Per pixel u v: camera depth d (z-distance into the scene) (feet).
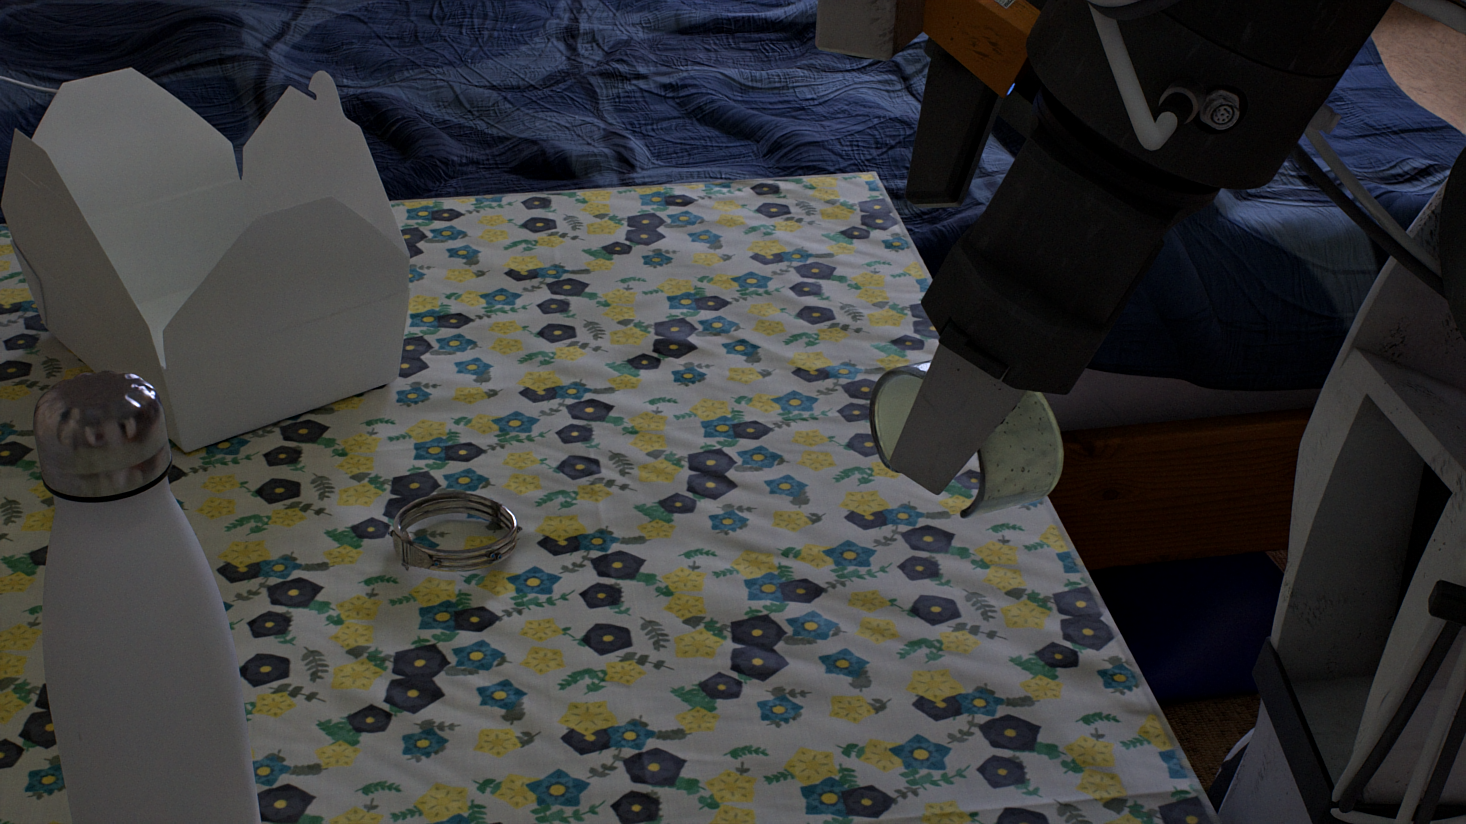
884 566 3.648
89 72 7.209
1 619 3.515
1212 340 5.973
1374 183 6.309
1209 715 6.999
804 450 3.994
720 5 7.807
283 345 3.988
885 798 3.110
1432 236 2.965
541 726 3.260
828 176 5.147
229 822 2.687
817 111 6.932
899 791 3.124
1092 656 3.418
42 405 2.426
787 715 3.283
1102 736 3.237
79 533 2.467
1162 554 6.357
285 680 3.365
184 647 2.539
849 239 4.826
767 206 4.990
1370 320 3.018
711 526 3.761
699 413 4.119
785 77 7.122
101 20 7.666
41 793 3.126
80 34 7.463
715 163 6.516
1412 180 6.348
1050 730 3.250
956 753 3.201
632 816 3.076
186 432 3.949
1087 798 3.110
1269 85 1.970
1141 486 6.218
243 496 3.853
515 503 3.830
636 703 3.310
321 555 3.681
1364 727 2.902
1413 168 6.389
